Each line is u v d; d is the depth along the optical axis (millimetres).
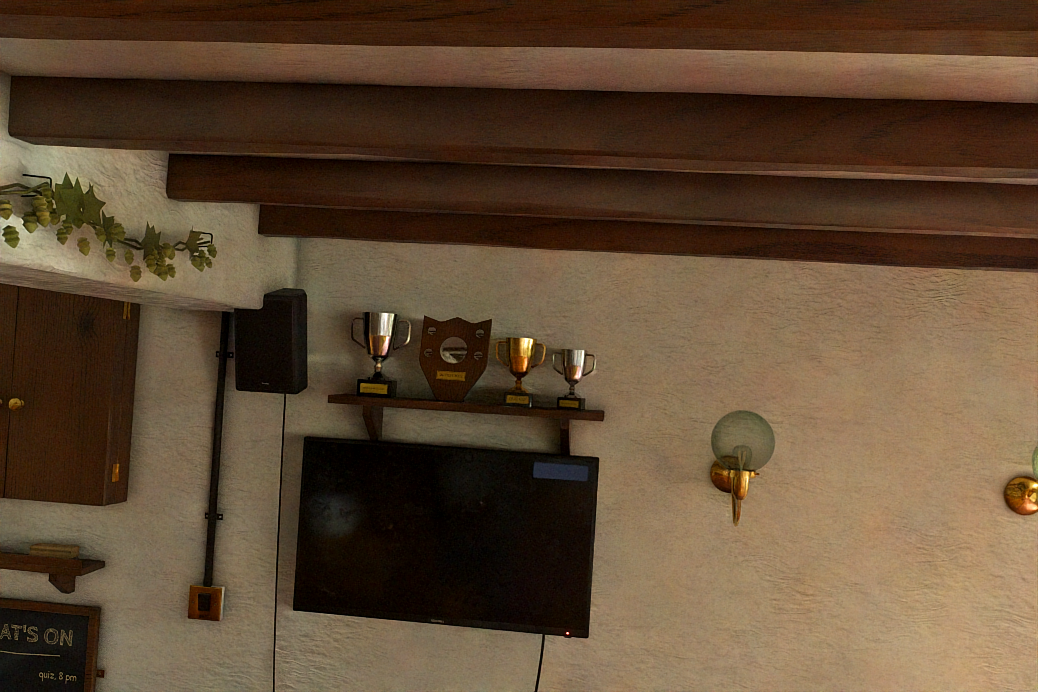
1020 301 2191
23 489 2347
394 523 2260
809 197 1564
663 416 2285
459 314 2351
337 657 2362
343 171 1658
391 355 2287
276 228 2126
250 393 2408
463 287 2350
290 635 2378
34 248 1328
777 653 2238
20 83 1254
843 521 2229
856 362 2231
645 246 2027
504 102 1175
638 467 2288
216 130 1222
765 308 2259
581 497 2209
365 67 1131
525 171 1619
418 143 1187
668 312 2291
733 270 2272
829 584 2230
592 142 1160
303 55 1099
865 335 2230
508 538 2227
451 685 2327
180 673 2413
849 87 1085
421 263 2364
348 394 2319
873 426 2224
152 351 2445
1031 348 2186
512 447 2326
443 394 2225
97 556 2447
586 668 2291
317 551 2281
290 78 1194
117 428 2367
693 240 2016
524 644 2308
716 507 2265
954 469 2199
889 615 2210
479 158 1216
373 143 1194
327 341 2385
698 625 2260
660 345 2292
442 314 2355
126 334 2382
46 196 1273
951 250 1953
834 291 2241
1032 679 2169
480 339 2243
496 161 1226
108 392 2327
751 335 2261
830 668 2223
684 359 2283
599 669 2286
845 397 2233
